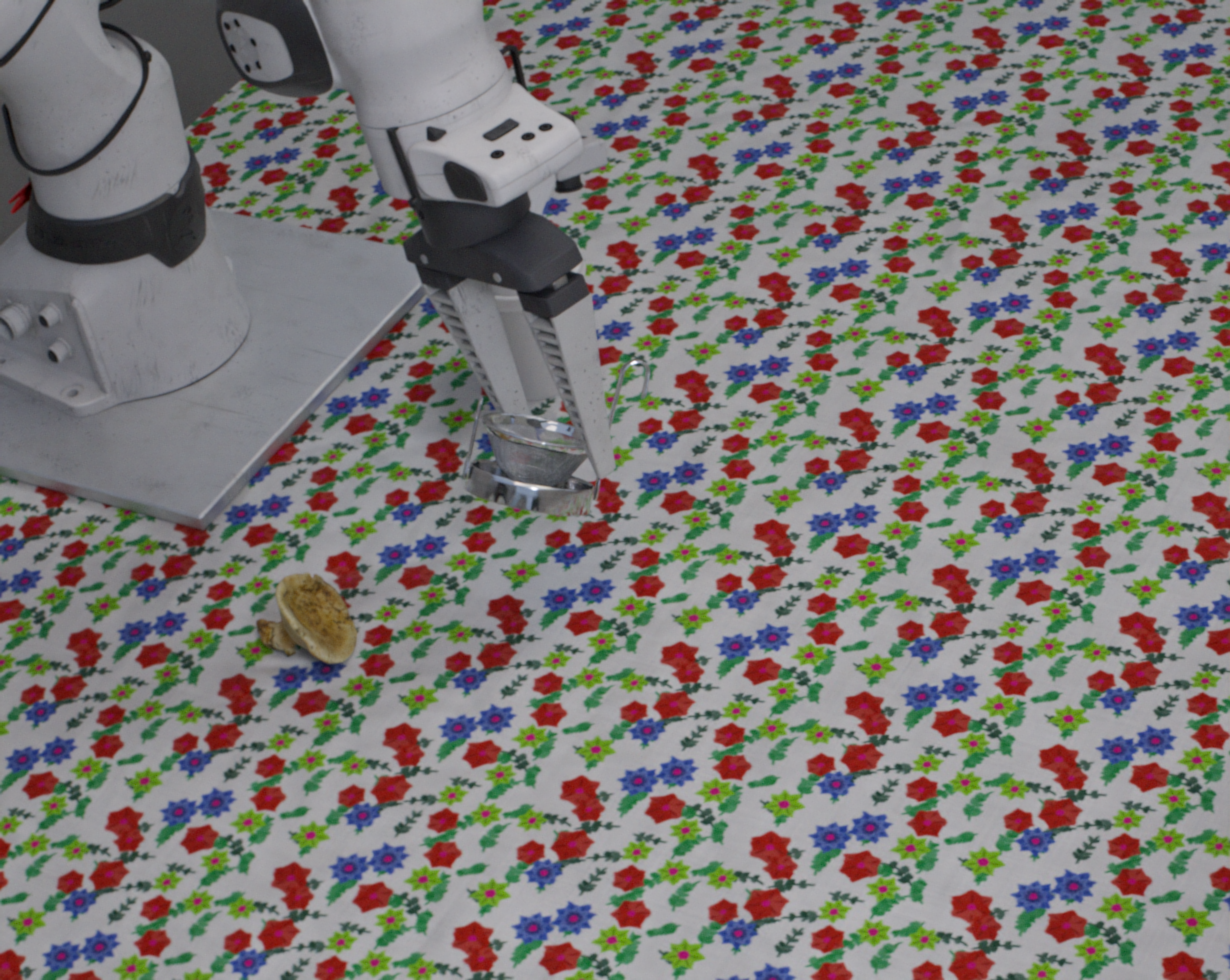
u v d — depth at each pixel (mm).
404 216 2085
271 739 1693
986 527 1806
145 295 1879
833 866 1606
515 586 1782
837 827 1627
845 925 1574
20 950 1578
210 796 1661
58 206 1829
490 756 1676
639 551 1801
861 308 1976
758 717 1692
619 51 2241
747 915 1582
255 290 2005
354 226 2079
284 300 1993
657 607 1763
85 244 1839
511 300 1843
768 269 2014
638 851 1618
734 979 1549
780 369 1930
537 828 1634
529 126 1534
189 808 1654
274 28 1521
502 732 1690
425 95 1518
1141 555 1783
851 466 1853
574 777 1662
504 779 1662
